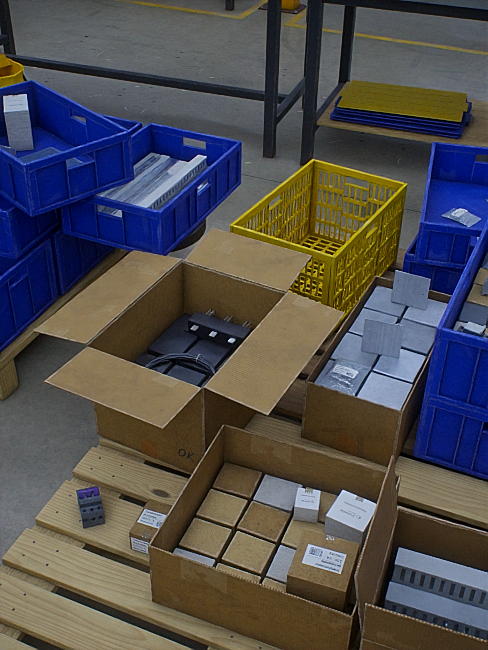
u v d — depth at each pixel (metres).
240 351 2.063
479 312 2.181
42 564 1.917
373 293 2.512
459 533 1.704
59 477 2.328
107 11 5.912
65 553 1.943
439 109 3.813
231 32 5.563
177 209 2.536
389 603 1.628
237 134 4.227
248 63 5.079
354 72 4.976
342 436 2.190
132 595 1.853
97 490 2.007
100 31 5.544
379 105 3.841
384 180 2.838
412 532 1.750
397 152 4.078
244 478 2.035
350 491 1.983
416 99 3.908
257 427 2.293
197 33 5.536
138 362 2.296
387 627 1.405
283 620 1.690
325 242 3.086
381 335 2.234
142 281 2.316
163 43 5.362
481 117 3.936
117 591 1.861
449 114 3.767
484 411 2.019
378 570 1.583
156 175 2.829
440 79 4.899
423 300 2.427
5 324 2.531
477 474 2.136
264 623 1.722
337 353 2.275
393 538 1.766
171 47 5.300
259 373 2.005
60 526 2.007
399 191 2.762
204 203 2.704
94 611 1.819
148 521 1.945
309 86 3.716
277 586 1.785
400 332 2.210
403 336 2.341
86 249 2.858
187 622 1.800
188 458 2.123
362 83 4.067
